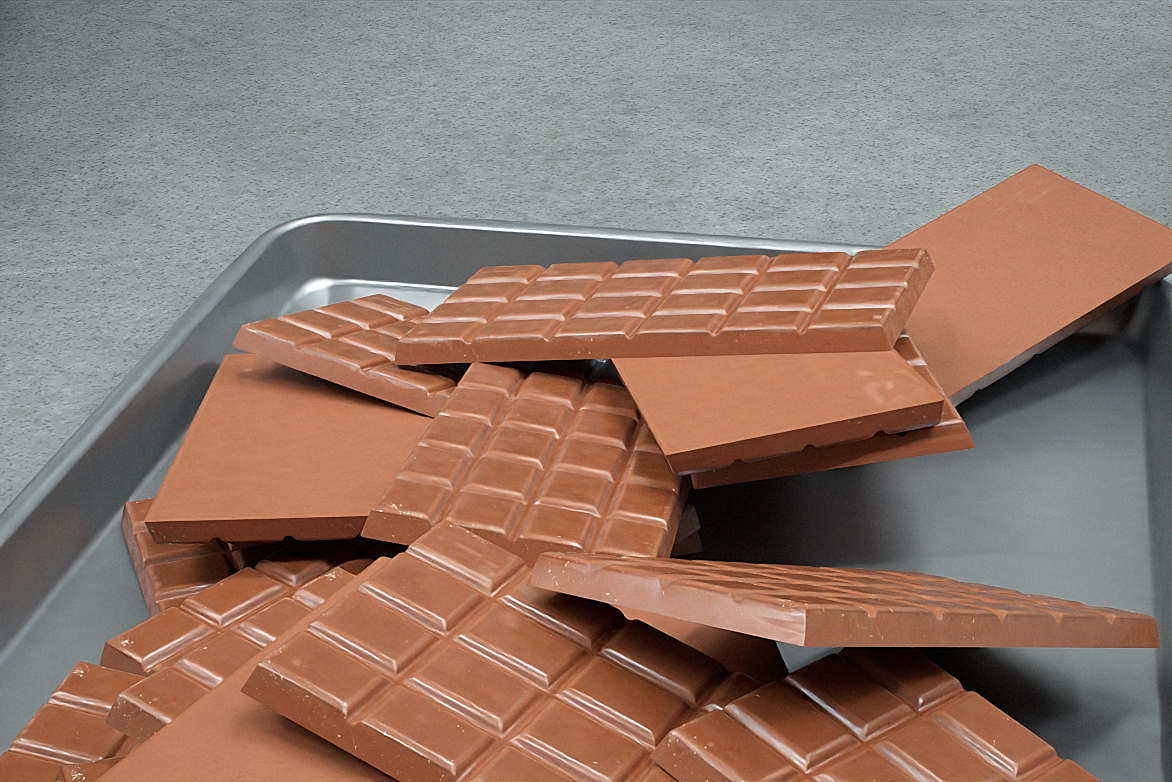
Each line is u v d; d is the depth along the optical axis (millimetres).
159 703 447
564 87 977
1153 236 706
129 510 606
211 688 458
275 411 640
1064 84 970
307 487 575
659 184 862
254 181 873
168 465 649
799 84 975
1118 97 952
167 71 1009
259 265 739
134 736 448
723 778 413
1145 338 707
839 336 596
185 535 555
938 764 429
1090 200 728
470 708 427
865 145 900
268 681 424
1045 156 885
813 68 996
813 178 865
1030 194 735
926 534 605
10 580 564
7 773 458
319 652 430
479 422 585
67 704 486
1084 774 436
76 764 452
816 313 614
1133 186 852
